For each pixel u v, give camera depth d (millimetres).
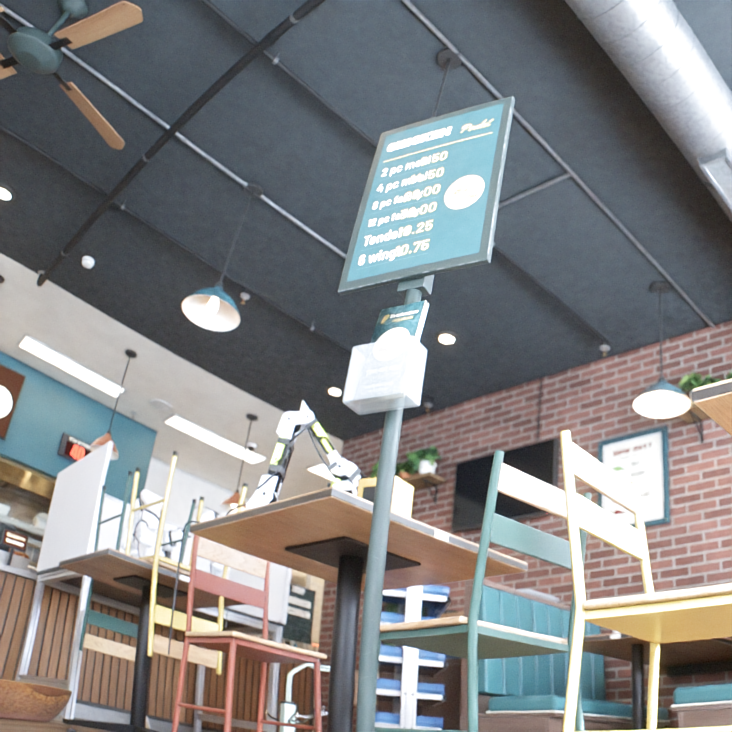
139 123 3131
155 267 4244
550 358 5591
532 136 3619
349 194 3883
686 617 1428
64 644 3760
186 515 7379
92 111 2580
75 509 3495
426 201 1454
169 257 4174
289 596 5868
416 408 6250
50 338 4849
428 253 1385
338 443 6858
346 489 2167
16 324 4610
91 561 2404
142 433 6343
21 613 3541
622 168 3860
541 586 5072
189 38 2740
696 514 4737
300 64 3031
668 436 5071
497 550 5381
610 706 3747
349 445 6737
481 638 1637
